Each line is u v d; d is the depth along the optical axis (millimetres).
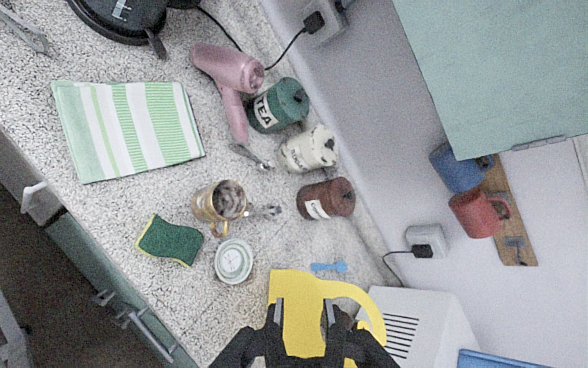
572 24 283
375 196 909
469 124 380
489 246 784
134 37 587
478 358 721
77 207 492
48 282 1132
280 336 219
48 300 1123
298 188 853
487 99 355
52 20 515
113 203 529
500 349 953
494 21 314
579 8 275
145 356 1307
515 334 888
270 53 825
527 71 320
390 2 617
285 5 748
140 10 531
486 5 311
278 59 760
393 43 655
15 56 472
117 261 518
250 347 221
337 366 186
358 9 658
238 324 652
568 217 643
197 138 635
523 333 870
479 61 339
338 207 752
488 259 806
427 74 377
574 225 645
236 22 803
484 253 803
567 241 670
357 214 965
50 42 507
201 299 606
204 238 633
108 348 1222
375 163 846
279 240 772
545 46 302
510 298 832
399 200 868
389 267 967
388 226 944
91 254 758
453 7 327
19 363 703
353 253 973
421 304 821
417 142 744
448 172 646
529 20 298
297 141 765
